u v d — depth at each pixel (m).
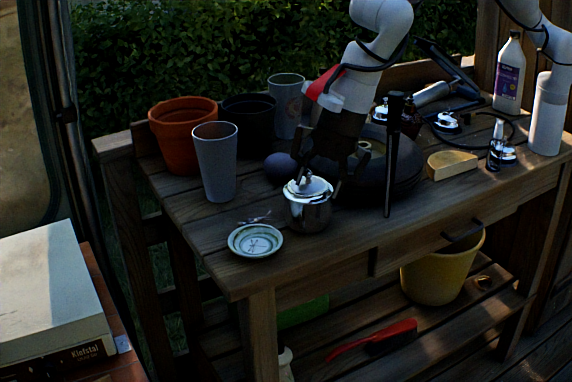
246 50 3.922
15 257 0.970
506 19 1.533
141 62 3.619
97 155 1.235
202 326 1.527
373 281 1.680
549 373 1.638
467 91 1.536
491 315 1.508
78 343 0.851
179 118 1.235
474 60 1.724
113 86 3.464
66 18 1.010
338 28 3.999
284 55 4.064
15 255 0.976
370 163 1.049
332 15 3.897
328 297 1.539
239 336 1.492
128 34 3.513
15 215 3.309
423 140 1.318
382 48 0.819
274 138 1.344
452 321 1.502
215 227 1.021
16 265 0.948
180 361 1.706
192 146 1.144
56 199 1.253
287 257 0.938
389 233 1.000
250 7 3.536
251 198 1.107
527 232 1.712
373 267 1.051
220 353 1.437
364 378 1.341
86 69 3.192
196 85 3.775
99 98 3.614
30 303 0.856
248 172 1.202
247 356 1.033
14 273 0.927
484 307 1.541
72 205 1.279
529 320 1.784
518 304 1.536
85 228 1.324
